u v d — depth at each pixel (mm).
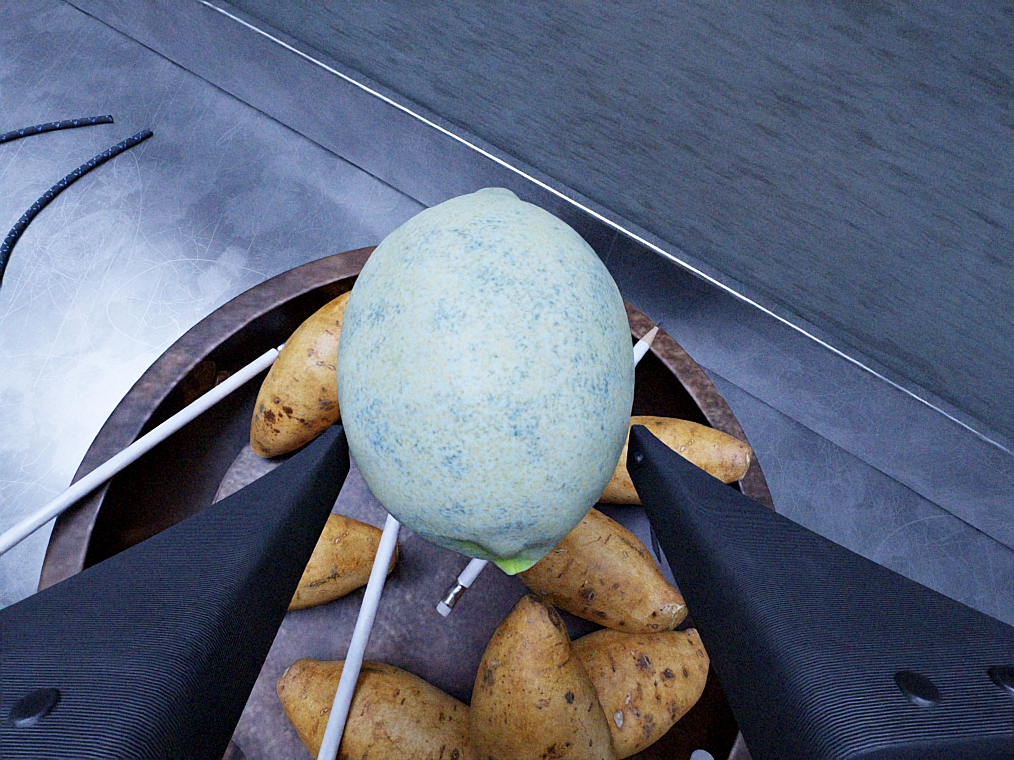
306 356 260
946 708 56
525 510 108
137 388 257
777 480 348
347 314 121
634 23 230
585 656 242
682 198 290
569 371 105
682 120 254
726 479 256
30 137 383
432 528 114
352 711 212
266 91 393
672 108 252
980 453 297
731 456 252
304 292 291
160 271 352
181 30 389
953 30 174
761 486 278
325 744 201
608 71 255
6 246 340
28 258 343
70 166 377
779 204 262
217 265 359
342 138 390
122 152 388
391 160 379
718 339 343
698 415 296
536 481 105
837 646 65
